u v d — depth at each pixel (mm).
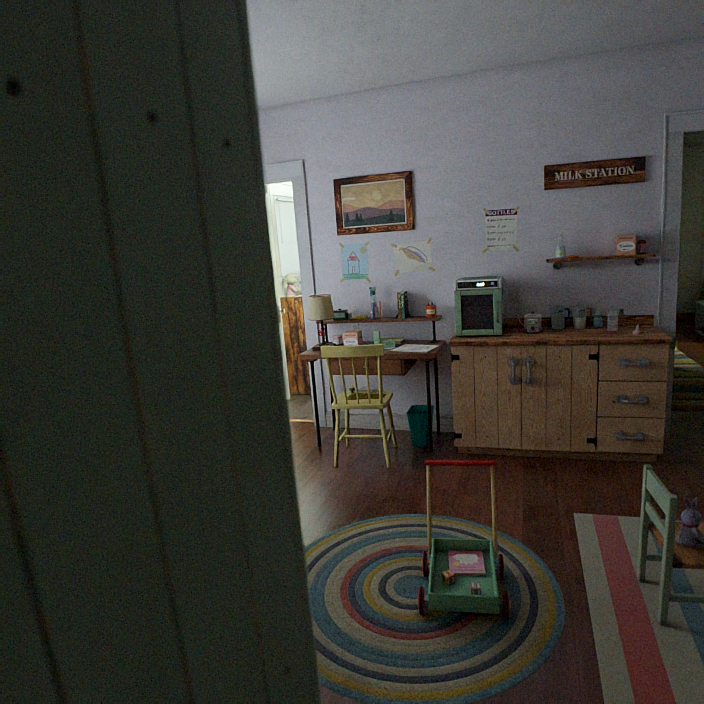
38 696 291
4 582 274
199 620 441
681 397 4384
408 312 3846
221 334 480
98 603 335
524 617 1998
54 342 306
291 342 5317
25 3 284
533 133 3405
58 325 309
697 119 3088
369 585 2271
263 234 557
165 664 398
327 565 2441
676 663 1710
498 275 3679
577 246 3476
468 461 2334
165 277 404
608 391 3167
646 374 3077
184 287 427
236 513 501
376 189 3803
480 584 2047
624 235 3256
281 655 591
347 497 3105
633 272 3403
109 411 348
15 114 280
